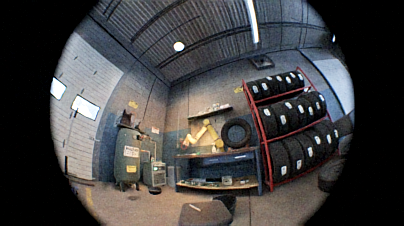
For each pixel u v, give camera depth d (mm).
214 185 1324
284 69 2058
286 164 784
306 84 1516
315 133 715
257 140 1789
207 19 1988
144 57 2913
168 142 2890
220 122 2379
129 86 2199
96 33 745
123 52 1938
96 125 1084
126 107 2016
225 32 2396
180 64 3615
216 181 1486
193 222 265
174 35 2425
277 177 790
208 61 3616
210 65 3670
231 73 2959
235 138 2049
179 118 3117
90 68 921
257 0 1053
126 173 1054
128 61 2172
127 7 898
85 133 783
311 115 851
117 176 926
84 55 643
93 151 851
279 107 1209
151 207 668
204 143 2319
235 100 2473
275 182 824
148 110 2793
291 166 748
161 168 1833
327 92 976
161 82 3760
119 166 1040
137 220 314
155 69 3502
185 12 1695
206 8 1611
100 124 1185
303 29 1177
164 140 3008
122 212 321
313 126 838
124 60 2012
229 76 2939
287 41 2146
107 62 1396
